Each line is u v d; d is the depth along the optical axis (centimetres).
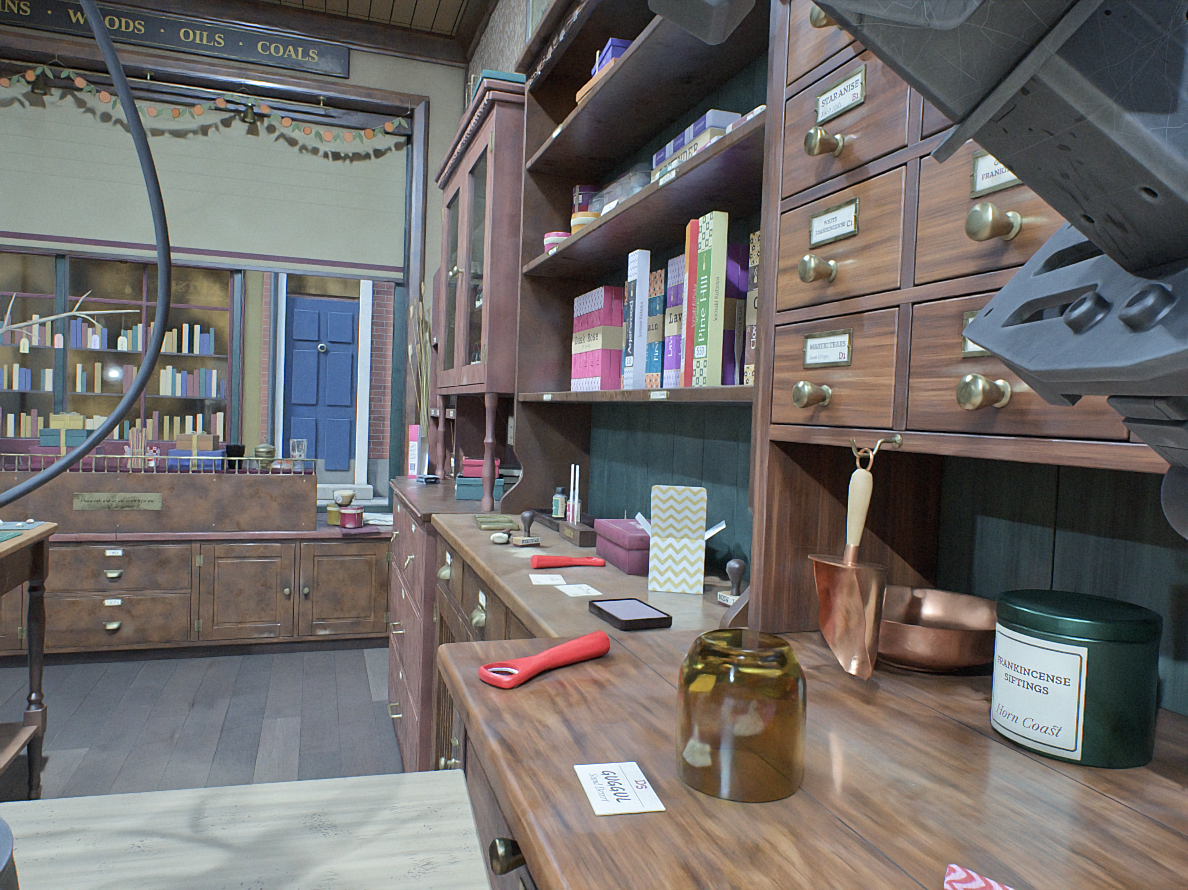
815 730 58.4
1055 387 16.8
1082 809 47.8
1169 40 9.6
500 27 335.8
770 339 82.8
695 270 114.0
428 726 203.7
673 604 112.7
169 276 27.0
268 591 353.8
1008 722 57.5
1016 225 53.6
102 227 378.7
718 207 128.2
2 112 365.5
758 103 130.7
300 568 357.4
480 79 247.8
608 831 43.2
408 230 419.2
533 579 125.1
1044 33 9.9
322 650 366.2
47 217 371.6
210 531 346.0
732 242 137.9
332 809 46.9
